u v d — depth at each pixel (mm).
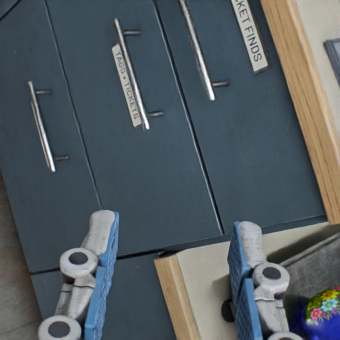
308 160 653
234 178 738
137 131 859
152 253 885
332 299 800
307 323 827
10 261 1289
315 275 902
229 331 876
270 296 226
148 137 843
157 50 800
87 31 906
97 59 899
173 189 823
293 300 848
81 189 990
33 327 1286
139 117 847
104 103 904
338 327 778
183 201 813
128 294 944
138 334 943
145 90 831
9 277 1277
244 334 222
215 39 721
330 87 630
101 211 263
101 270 229
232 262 261
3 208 1310
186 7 695
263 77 679
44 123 1039
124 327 969
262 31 668
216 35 719
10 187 1177
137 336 946
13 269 1289
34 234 1137
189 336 825
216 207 777
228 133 733
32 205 1123
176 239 836
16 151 1134
